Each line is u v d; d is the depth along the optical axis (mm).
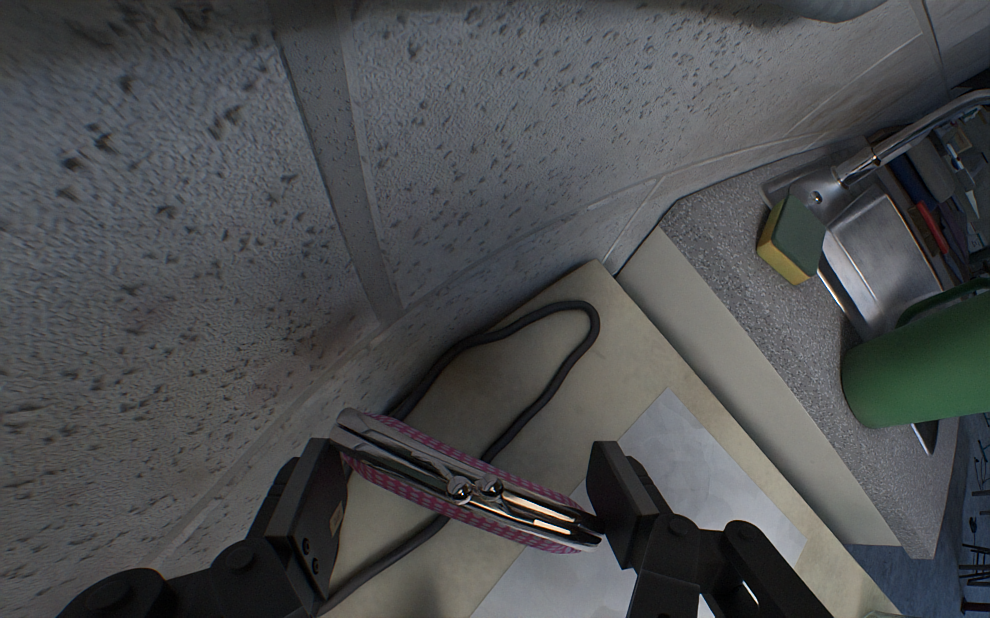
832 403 396
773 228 356
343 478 66
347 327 89
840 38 153
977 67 558
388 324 117
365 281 84
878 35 170
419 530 163
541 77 71
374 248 77
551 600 203
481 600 176
